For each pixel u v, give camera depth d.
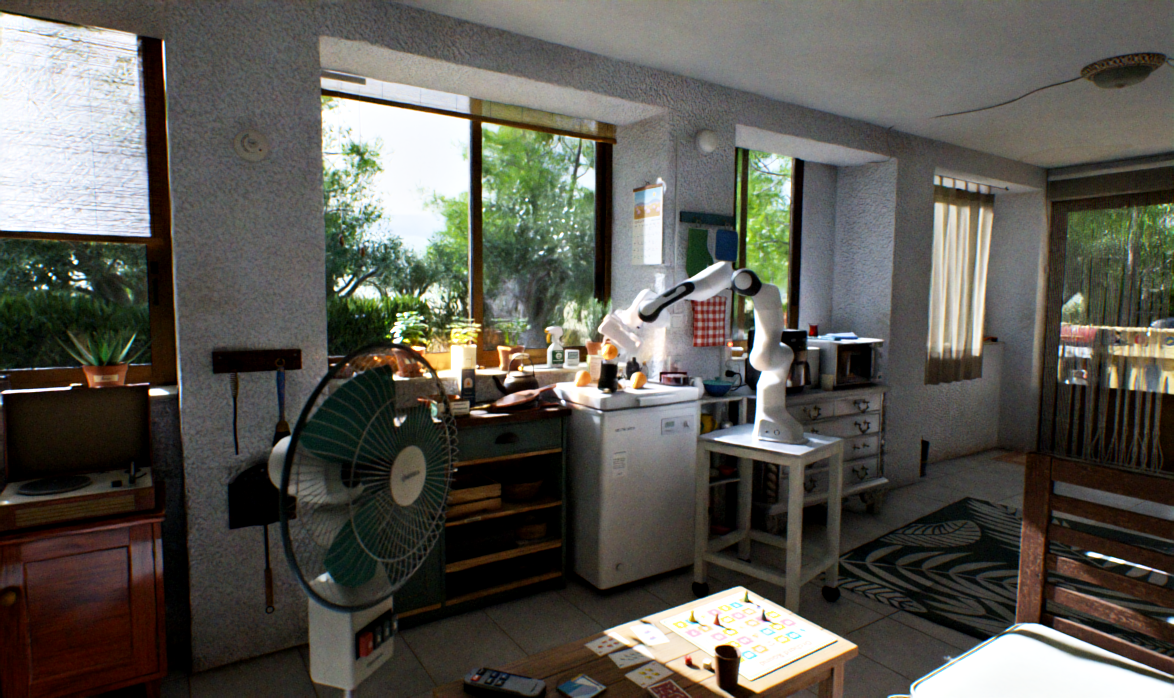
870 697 2.058
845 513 3.823
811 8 2.384
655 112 3.135
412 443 1.124
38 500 1.788
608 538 2.699
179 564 2.320
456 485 2.754
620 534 2.732
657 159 3.166
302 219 2.246
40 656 1.811
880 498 3.767
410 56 2.432
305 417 0.861
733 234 3.298
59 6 2.033
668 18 2.480
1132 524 1.494
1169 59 2.826
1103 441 4.954
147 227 2.327
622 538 2.740
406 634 2.416
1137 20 2.459
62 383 2.280
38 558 1.789
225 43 2.084
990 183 4.963
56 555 1.810
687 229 3.201
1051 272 5.322
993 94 3.360
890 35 2.620
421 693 2.062
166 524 2.290
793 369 3.378
